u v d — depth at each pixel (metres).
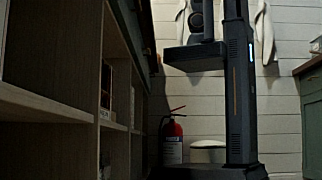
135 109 1.919
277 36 2.567
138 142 1.890
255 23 2.574
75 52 0.737
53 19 0.751
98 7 0.752
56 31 0.746
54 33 0.745
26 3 0.759
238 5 1.713
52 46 0.741
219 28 2.519
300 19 2.585
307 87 2.347
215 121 2.479
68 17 0.750
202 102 2.503
